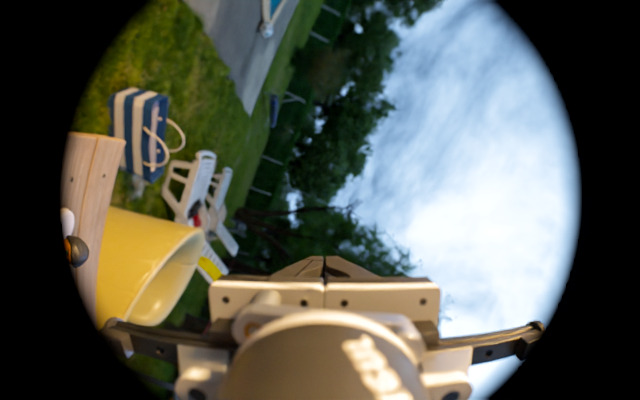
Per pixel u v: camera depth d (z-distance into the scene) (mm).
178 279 1316
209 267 2634
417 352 58
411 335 57
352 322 53
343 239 11928
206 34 1862
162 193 2238
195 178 2304
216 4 1794
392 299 79
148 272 699
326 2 17222
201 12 1627
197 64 1955
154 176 1444
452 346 71
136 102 1081
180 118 2114
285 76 11712
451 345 72
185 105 2050
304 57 10416
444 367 63
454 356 67
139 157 1268
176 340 73
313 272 128
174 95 1801
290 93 17657
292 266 132
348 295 80
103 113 1047
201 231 1098
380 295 79
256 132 8817
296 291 80
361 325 53
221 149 4164
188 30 1565
